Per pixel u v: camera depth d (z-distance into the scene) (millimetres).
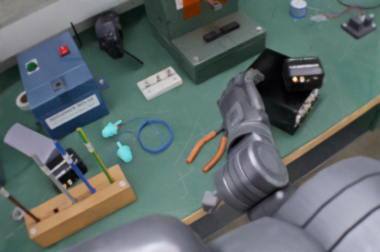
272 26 967
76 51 817
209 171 710
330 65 842
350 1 999
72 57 805
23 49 982
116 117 839
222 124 765
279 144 723
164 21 843
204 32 881
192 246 119
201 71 834
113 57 964
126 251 115
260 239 145
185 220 657
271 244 140
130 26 1066
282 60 758
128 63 956
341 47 877
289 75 668
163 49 971
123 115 840
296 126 737
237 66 885
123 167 747
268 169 381
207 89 851
